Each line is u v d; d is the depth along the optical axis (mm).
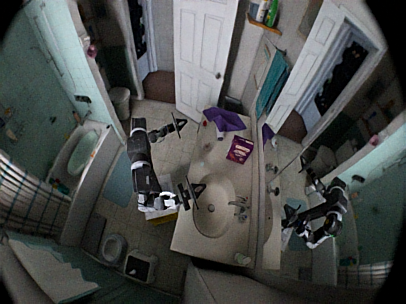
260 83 1240
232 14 980
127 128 2253
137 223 1590
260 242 715
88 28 1362
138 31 2057
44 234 832
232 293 347
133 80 2256
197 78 1764
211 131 1232
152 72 3114
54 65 1021
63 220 1040
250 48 1452
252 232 816
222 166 1079
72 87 1276
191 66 1685
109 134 1713
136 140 652
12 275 265
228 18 1027
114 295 769
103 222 1507
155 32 2448
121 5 1253
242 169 1079
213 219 1027
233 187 1007
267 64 1081
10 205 484
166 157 2047
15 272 296
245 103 1779
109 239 1327
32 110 947
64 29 711
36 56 804
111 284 912
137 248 1455
